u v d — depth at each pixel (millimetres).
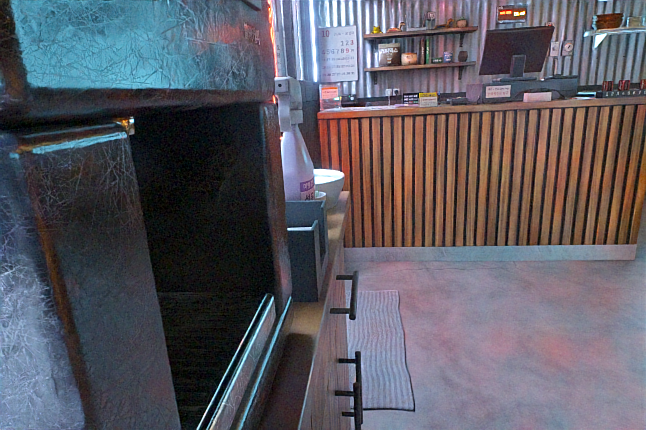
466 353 1667
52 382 109
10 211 97
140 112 154
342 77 4104
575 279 2232
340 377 861
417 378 1539
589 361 1579
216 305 330
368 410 1398
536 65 2449
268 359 310
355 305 688
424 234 2528
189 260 354
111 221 126
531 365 1575
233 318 308
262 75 306
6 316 105
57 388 110
